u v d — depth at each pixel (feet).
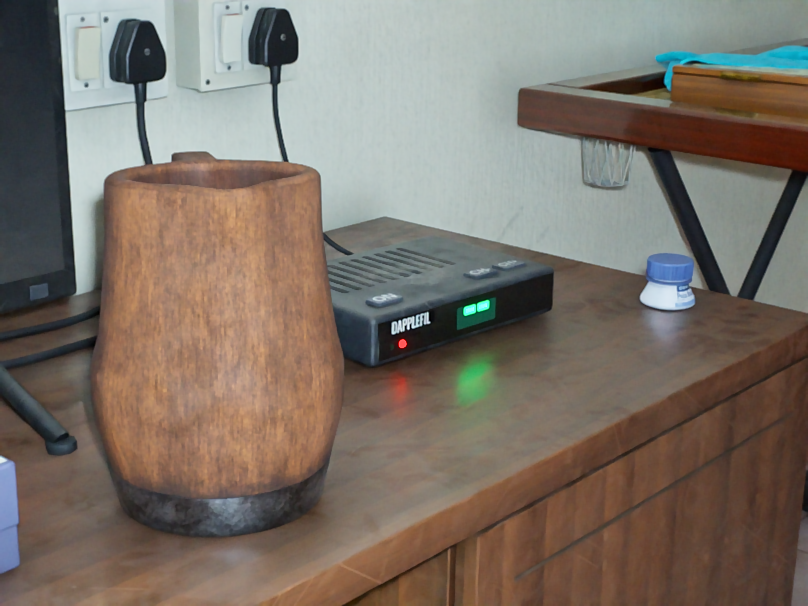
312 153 4.118
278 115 3.760
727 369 3.067
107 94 3.382
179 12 3.599
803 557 6.000
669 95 4.894
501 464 2.541
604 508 2.786
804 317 3.410
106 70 3.360
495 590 2.541
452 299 3.109
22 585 2.093
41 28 2.668
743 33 5.959
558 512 2.653
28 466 2.507
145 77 3.362
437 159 4.568
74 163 3.481
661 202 5.736
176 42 3.634
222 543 2.230
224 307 2.104
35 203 2.742
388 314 2.978
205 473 2.176
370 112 4.272
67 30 3.250
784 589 3.599
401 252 3.453
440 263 3.360
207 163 2.376
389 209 4.438
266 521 2.256
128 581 2.108
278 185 2.112
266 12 3.665
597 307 3.468
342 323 3.011
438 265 3.339
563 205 5.190
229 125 3.846
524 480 2.530
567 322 3.349
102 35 3.330
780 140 4.021
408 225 4.246
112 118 3.540
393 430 2.689
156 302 2.119
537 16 4.817
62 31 3.248
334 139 4.176
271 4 3.720
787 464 3.441
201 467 2.170
